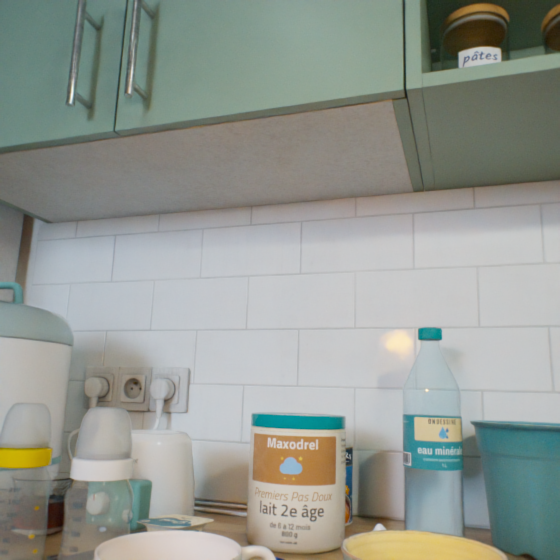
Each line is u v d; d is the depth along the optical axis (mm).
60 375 815
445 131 731
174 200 1023
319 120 713
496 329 858
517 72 600
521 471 666
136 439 721
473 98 651
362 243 955
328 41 683
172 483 716
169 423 1001
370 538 387
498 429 688
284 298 980
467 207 911
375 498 863
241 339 990
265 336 977
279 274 994
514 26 867
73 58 754
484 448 711
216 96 719
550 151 779
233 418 964
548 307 841
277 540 647
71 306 1123
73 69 751
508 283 866
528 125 709
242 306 1003
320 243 980
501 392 838
